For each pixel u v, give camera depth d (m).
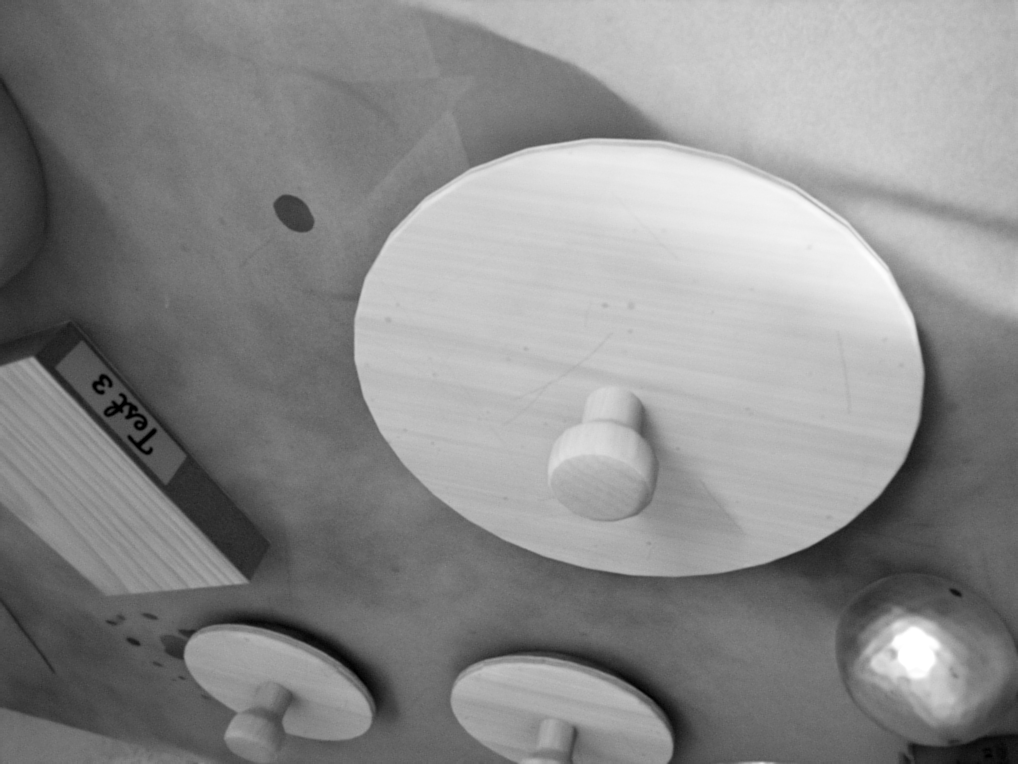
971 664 0.192
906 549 0.218
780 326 0.167
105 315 0.234
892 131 0.149
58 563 0.346
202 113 0.182
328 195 0.188
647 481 0.169
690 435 0.192
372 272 0.183
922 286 0.167
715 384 0.181
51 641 0.405
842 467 0.188
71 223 0.213
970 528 0.208
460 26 0.155
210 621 0.347
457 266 0.176
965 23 0.135
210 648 0.334
